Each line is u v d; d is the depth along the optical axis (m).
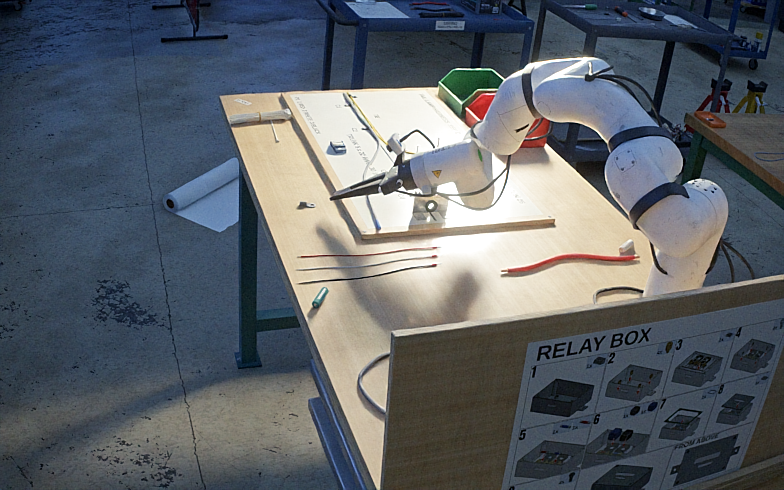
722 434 1.066
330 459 1.334
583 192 1.939
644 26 3.936
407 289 1.512
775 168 2.241
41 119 4.145
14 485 2.053
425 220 1.715
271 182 1.817
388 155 1.968
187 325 2.789
